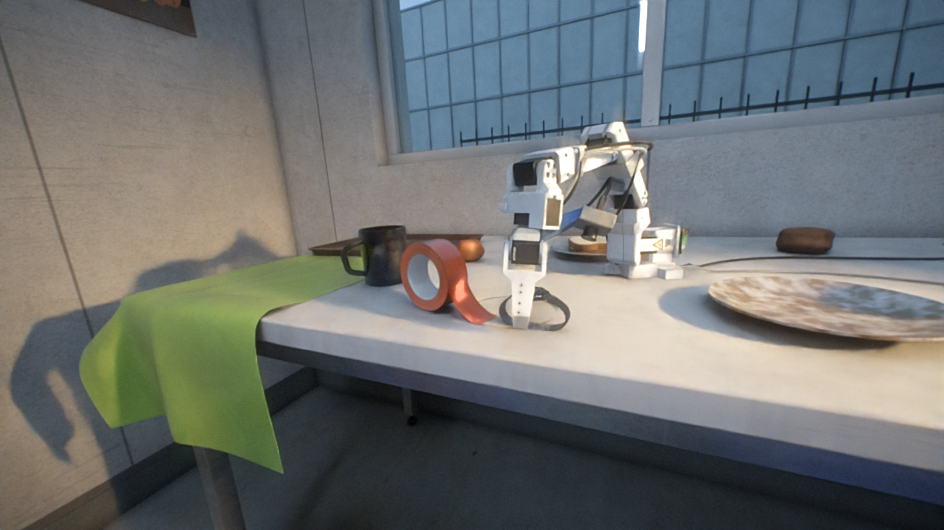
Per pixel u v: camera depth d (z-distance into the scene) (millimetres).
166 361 558
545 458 1190
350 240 1094
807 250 649
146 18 1064
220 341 496
